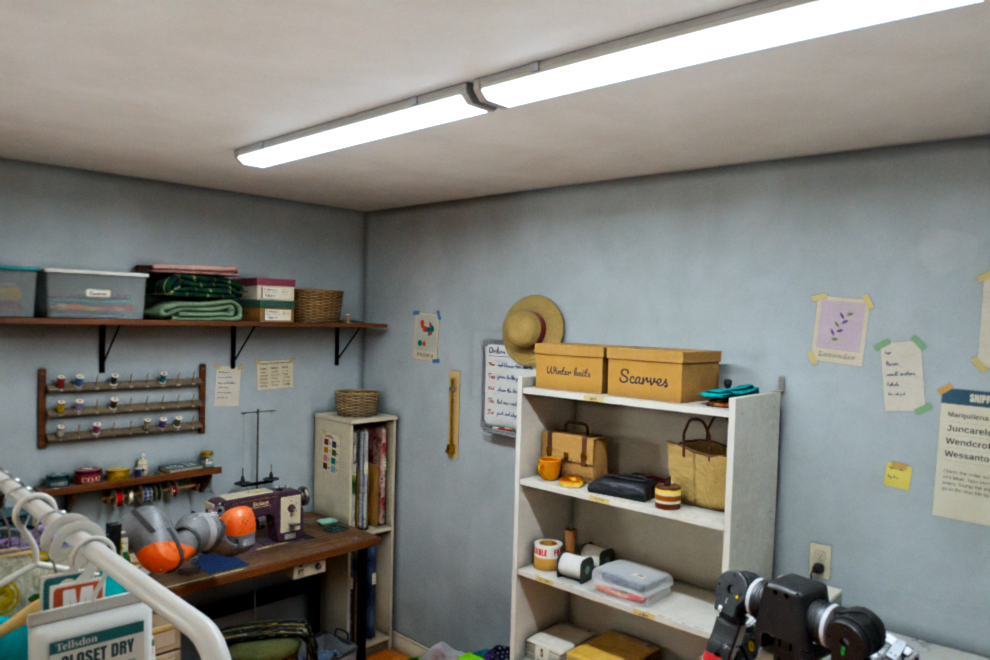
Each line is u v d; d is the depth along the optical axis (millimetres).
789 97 1831
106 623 900
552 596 3004
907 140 2197
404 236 3917
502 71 1713
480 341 3522
